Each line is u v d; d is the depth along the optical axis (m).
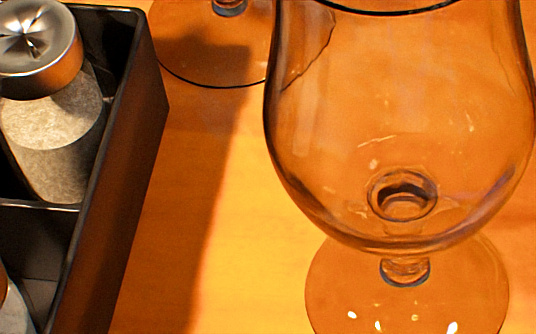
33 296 0.483
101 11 0.491
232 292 0.480
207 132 0.523
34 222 0.455
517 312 0.465
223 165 0.513
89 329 0.451
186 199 0.506
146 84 0.493
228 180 0.509
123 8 0.490
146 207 0.505
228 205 0.502
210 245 0.493
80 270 0.436
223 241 0.493
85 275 0.442
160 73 0.511
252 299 0.478
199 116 0.528
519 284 0.471
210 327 0.473
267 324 0.471
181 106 0.532
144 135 0.496
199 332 0.472
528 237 0.482
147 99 0.496
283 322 0.471
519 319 0.463
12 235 0.464
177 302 0.480
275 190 0.504
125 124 0.472
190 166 0.514
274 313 0.474
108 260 0.465
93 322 0.455
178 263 0.490
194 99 0.533
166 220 0.501
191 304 0.479
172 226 0.499
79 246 0.433
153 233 0.498
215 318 0.475
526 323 0.462
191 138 0.522
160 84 0.512
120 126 0.466
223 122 0.525
